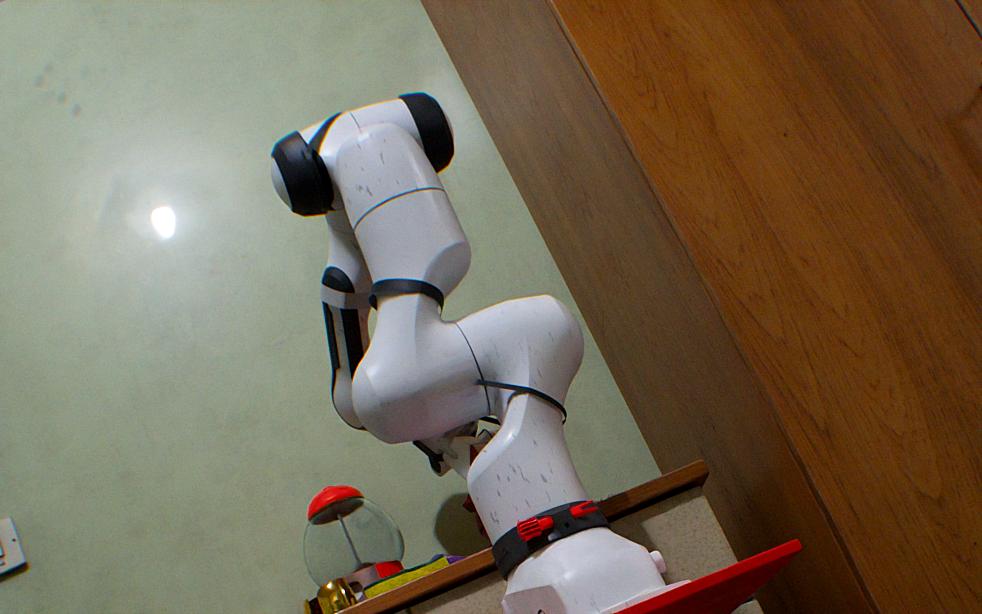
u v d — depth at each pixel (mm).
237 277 2207
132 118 2267
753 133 1648
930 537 1537
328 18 2345
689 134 1640
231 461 2130
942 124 1676
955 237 1636
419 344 1379
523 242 2261
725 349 1628
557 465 1375
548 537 1330
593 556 1280
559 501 1358
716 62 1670
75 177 2231
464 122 2310
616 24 1673
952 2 1730
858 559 1523
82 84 2278
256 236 2227
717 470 1868
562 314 1418
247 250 2220
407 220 1396
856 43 1697
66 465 2106
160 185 2238
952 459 1562
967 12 1728
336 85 2311
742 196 1624
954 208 1646
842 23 1703
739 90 1662
